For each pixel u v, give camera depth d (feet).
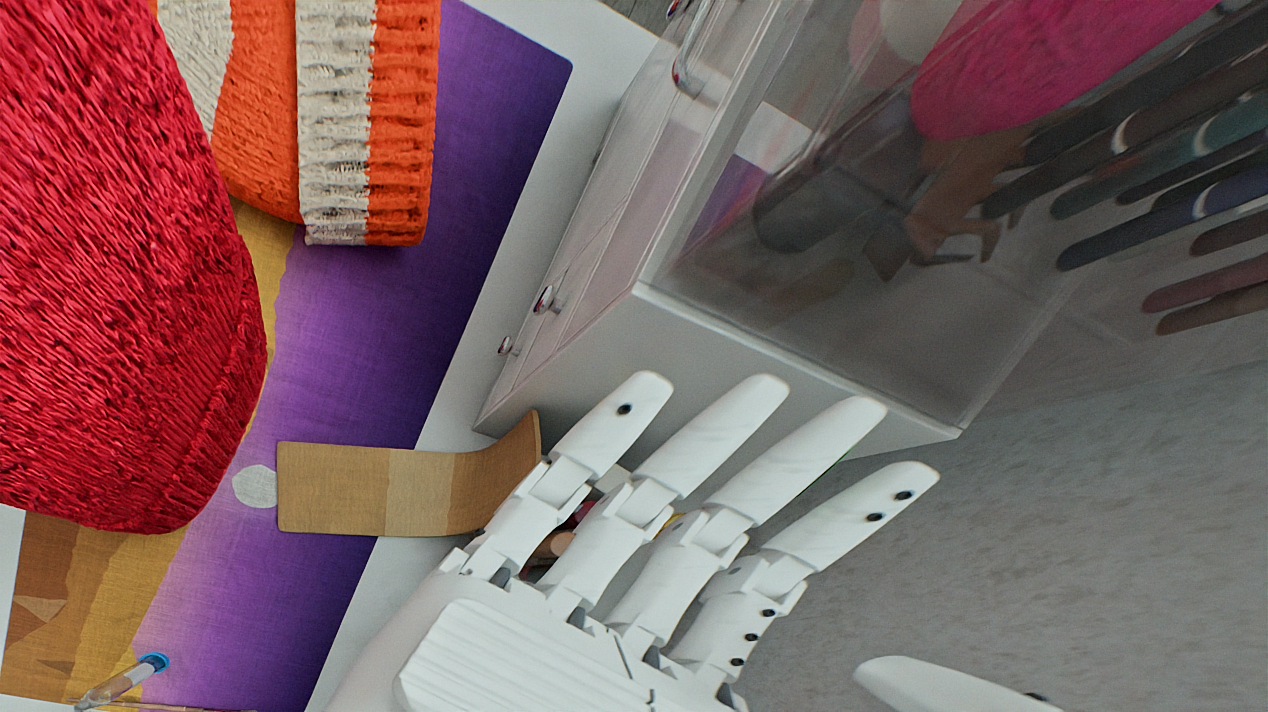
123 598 1.069
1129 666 0.584
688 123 0.515
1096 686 0.601
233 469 0.992
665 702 0.218
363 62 0.639
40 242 0.382
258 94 0.668
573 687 0.197
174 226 0.484
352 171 0.706
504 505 0.321
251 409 0.930
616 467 0.821
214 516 1.024
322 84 0.649
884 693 0.277
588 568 0.311
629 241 0.553
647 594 0.320
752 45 0.441
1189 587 0.564
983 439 0.803
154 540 1.028
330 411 0.971
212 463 0.868
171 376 0.615
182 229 0.498
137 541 1.025
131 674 0.944
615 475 0.826
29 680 1.118
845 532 0.311
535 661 0.202
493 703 0.171
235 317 0.685
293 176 0.720
